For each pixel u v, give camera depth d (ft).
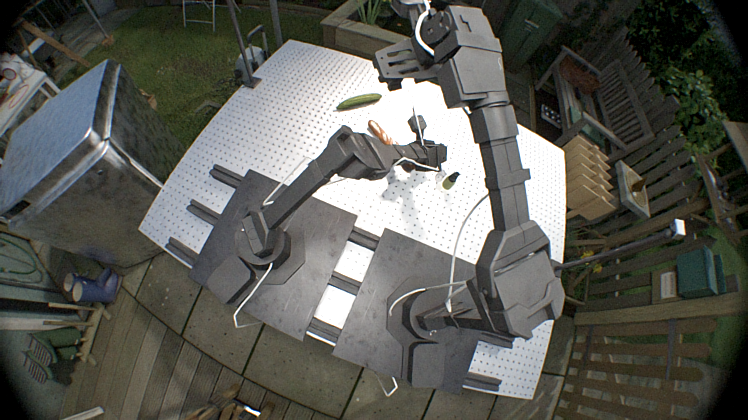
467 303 2.160
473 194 2.774
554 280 0.799
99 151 1.925
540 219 2.781
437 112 3.188
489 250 0.814
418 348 1.816
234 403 2.913
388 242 2.304
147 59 6.420
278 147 2.728
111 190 2.313
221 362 3.693
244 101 2.942
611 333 3.363
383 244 2.292
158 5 8.258
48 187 1.539
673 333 2.003
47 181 1.490
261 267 1.943
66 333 2.473
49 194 1.597
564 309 4.820
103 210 2.385
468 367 1.933
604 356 3.282
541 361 2.111
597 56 6.220
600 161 3.575
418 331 1.785
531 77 7.911
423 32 0.866
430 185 2.751
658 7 3.530
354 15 5.589
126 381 3.069
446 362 1.941
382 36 4.963
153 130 3.421
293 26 7.240
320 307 2.164
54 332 2.207
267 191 2.359
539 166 3.086
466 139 3.071
